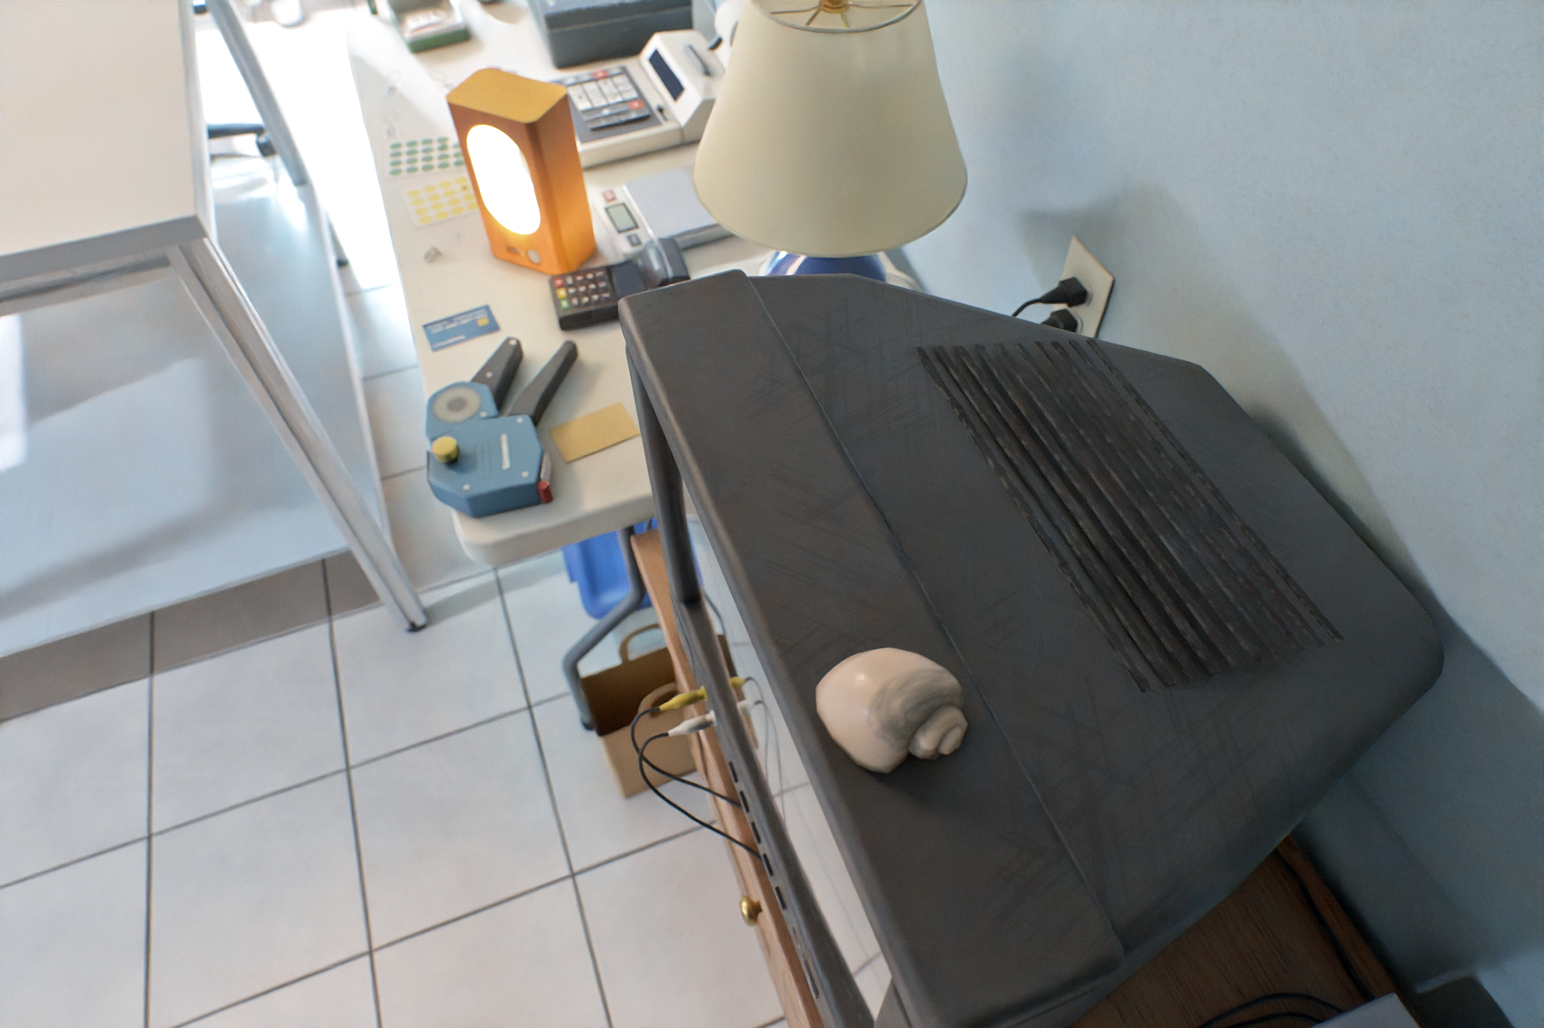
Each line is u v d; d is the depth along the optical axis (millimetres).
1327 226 652
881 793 433
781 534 518
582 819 1587
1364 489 689
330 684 1736
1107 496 572
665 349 603
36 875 1542
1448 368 599
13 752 1664
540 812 1594
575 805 1601
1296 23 629
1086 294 927
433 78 1558
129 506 1682
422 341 1191
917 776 437
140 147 1155
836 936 599
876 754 425
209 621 1816
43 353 1911
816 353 609
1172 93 752
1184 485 601
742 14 845
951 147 921
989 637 487
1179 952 804
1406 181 589
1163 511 577
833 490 536
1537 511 573
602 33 1548
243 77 2029
